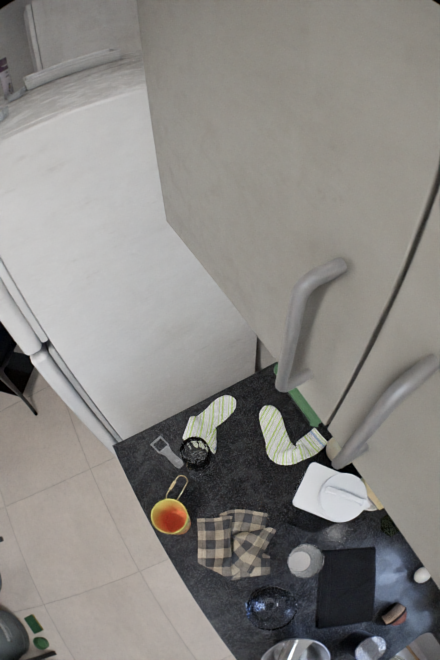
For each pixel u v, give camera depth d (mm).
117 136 492
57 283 645
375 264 182
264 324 361
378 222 165
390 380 212
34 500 1665
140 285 771
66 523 1604
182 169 365
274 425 962
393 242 162
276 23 135
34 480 1732
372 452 268
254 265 321
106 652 1192
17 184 457
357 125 141
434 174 118
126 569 1479
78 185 523
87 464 1798
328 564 735
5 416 1953
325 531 793
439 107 96
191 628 1302
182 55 235
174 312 896
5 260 541
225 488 873
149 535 1587
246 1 138
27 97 565
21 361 1964
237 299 398
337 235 200
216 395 1022
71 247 606
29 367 1939
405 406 207
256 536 770
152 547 1551
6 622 1085
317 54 131
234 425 970
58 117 414
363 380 242
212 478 889
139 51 763
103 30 742
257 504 846
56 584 1399
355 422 276
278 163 215
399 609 601
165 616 1339
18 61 1091
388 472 255
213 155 288
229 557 741
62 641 1199
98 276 691
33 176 464
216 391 1338
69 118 424
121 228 637
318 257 228
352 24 100
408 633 590
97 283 702
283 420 972
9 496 1665
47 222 540
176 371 1098
